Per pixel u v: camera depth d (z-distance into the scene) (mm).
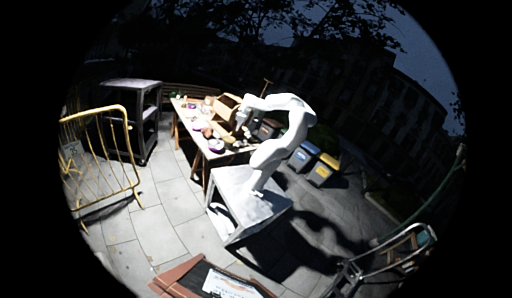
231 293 213
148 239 548
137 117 805
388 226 1716
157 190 1014
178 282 129
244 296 220
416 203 1967
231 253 816
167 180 1192
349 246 1153
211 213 999
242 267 715
